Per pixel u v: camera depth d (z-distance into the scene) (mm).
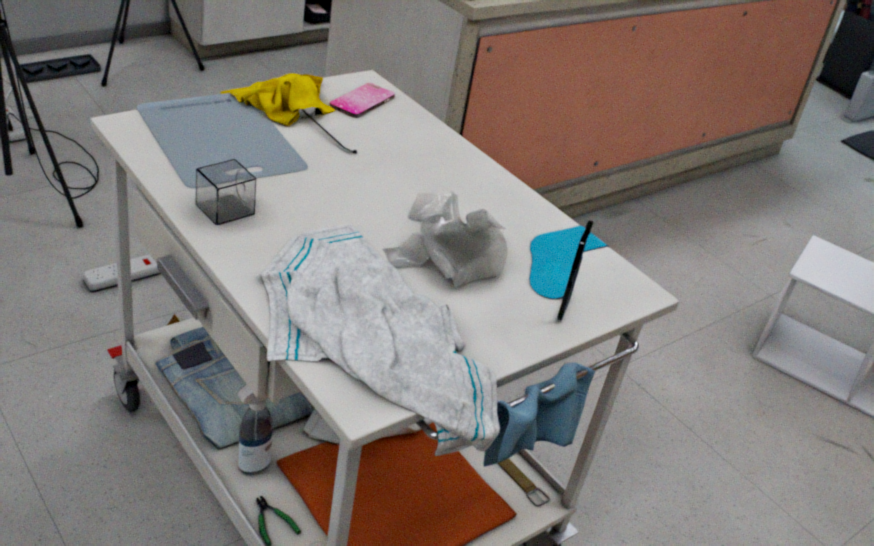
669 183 3720
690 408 2661
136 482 2144
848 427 2694
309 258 1577
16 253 2758
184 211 1637
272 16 4075
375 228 1686
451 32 2584
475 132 2805
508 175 1921
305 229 1649
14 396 2294
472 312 1529
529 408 1396
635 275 1692
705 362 2847
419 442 2059
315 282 1525
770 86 3756
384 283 1513
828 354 2958
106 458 2186
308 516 1859
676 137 3523
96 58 3909
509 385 2626
